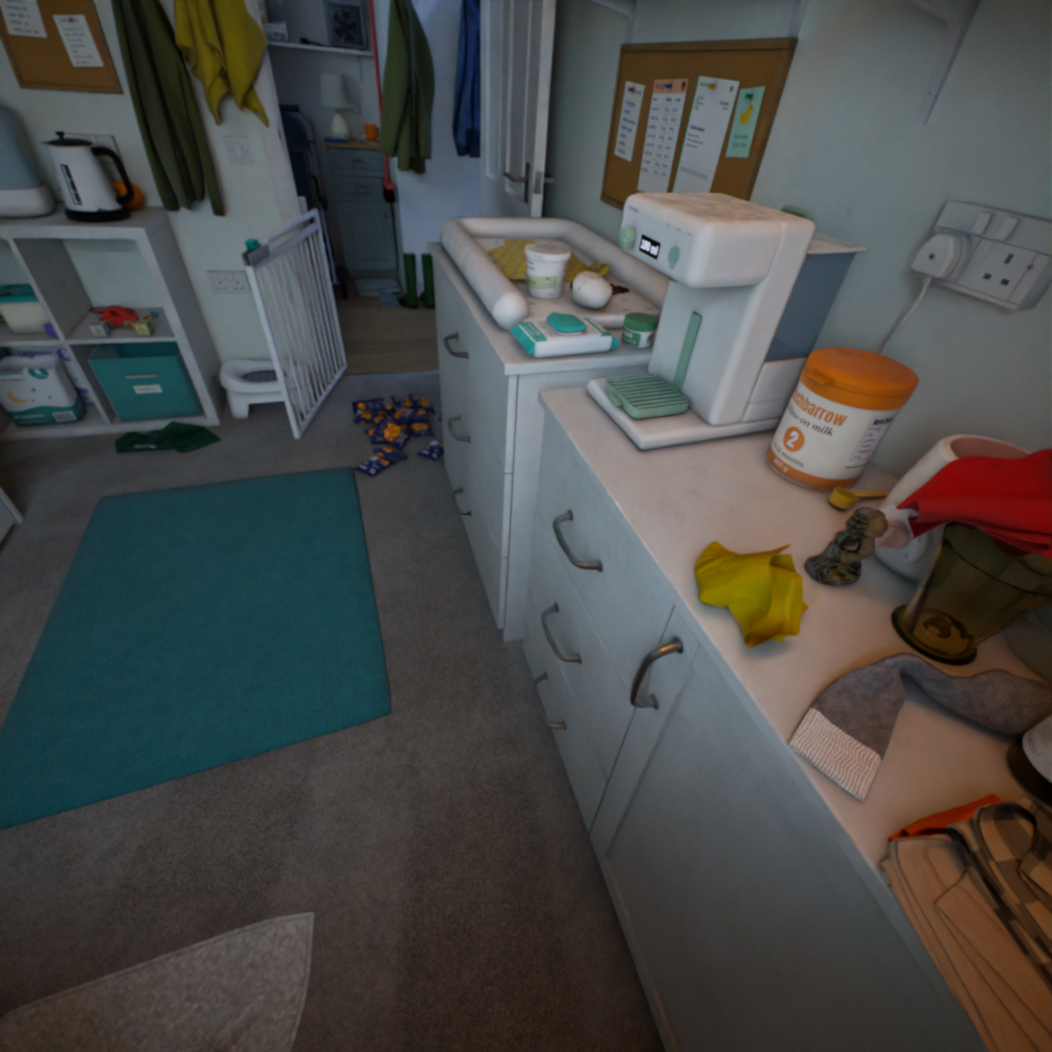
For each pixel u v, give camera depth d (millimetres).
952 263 643
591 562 797
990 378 671
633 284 1232
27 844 1064
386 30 2931
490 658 1468
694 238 612
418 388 2713
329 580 1637
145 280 2195
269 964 948
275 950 962
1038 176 599
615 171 1432
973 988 321
